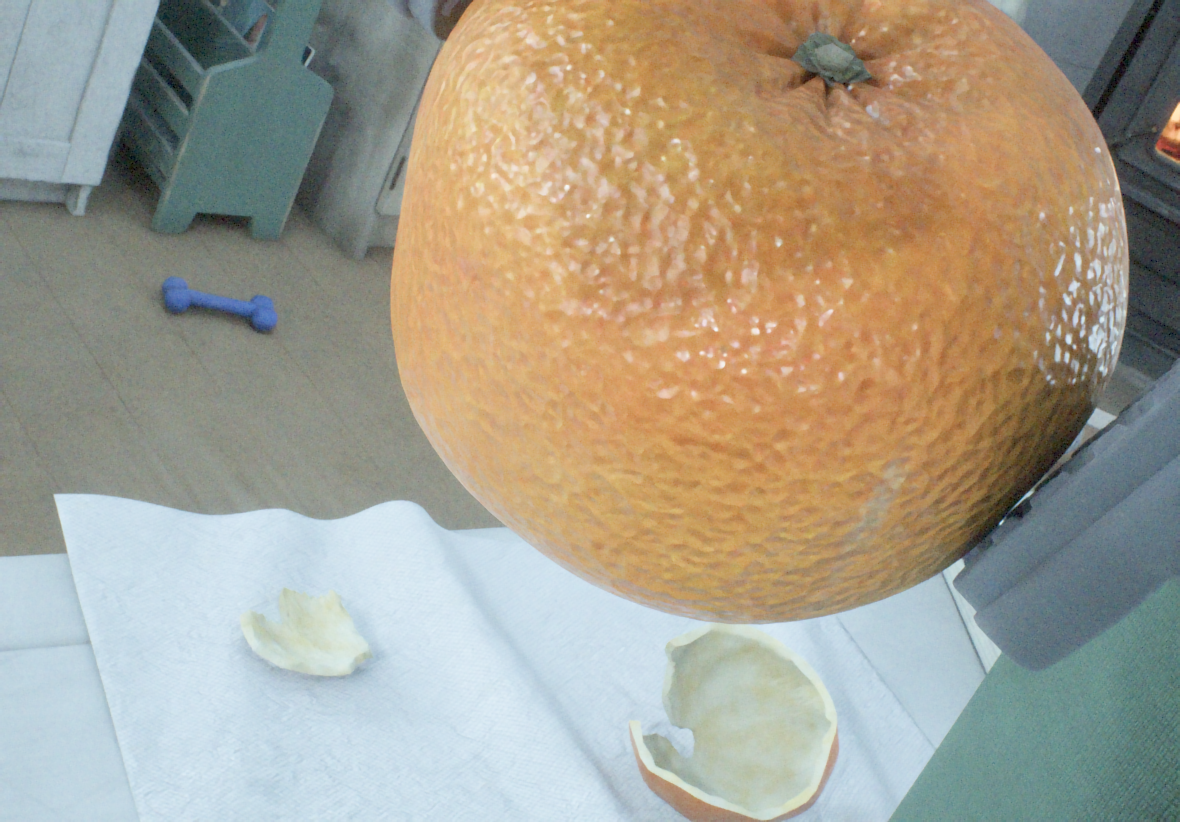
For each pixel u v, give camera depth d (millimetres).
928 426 126
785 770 516
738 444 125
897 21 140
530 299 128
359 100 2489
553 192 126
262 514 531
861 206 123
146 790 419
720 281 122
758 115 127
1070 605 131
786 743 521
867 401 124
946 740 368
